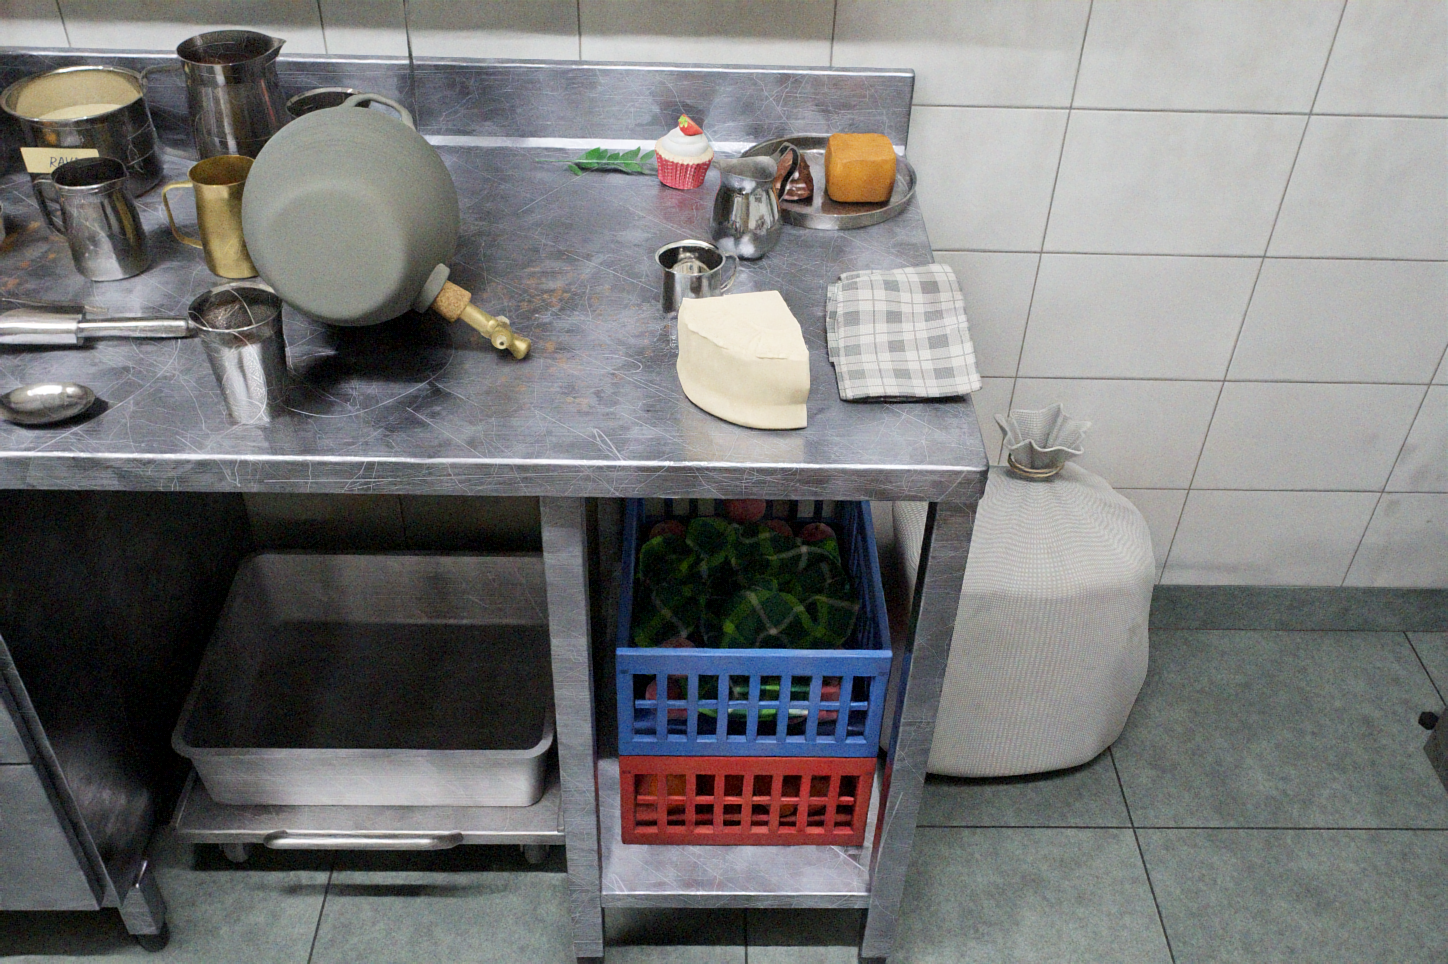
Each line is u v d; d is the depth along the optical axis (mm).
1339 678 2148
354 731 1824
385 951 1718
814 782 1642
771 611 1558
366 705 1860
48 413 1175
